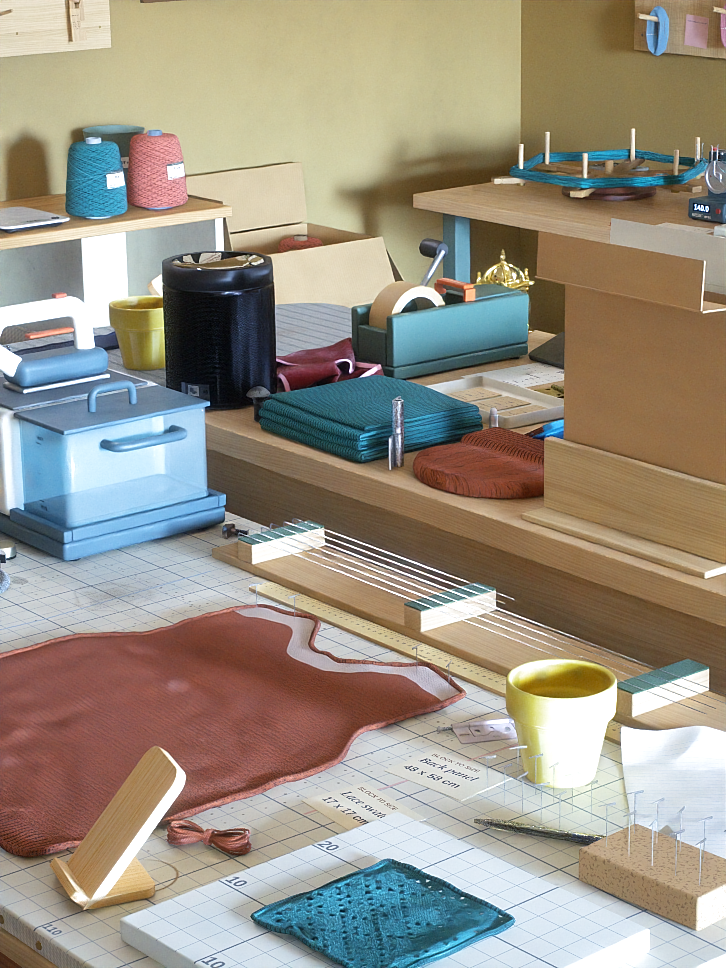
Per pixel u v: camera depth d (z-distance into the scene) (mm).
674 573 2394
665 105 5916
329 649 2477
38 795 2106
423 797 2103
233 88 5723
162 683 2369
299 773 2140
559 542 2510
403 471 2778
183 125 5652
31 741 2233
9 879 1956
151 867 1973
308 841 2018
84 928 1868
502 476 2678
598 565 2467
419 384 3008
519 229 6439
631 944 1798
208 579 2709
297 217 5851
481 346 3283
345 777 2149
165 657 2444
